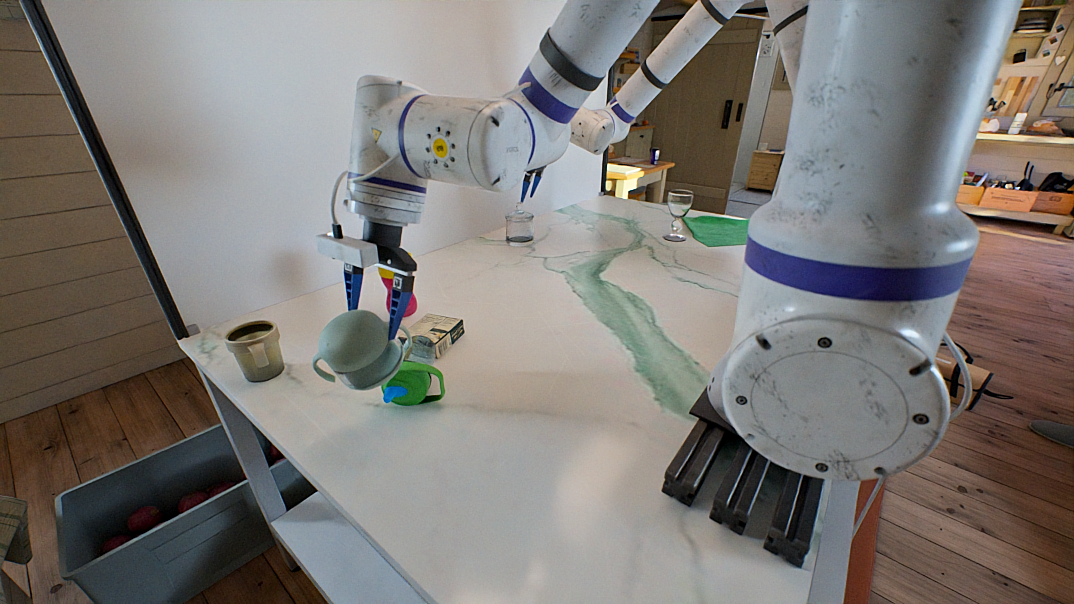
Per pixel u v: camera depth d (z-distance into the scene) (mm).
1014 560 1297
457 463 603
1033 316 2712
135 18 718
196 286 894
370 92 506
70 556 1016
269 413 690
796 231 324
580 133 1160
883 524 1400
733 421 391
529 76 537
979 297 2952
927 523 1405
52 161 1665
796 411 358
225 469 1432
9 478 1523
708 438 596
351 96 1032
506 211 1594
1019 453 1682
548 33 513
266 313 988
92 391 1954
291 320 960
